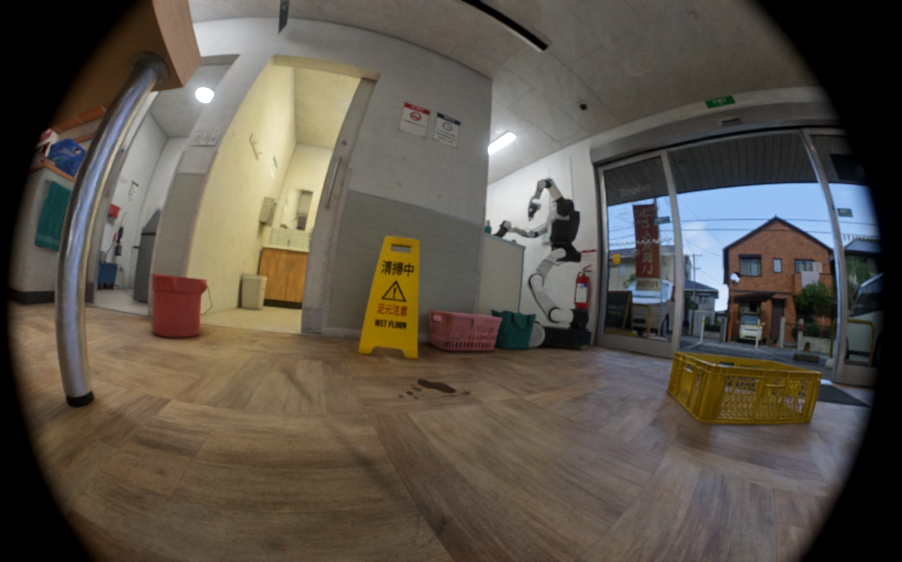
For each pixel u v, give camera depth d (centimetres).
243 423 32.2
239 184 145.8
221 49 62.2
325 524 18.2
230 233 153.9
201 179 86.0
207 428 26.0
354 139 140.3
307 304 136.4
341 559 14.1
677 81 93.8
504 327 165.7
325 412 46.0
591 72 135.7
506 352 154.6
